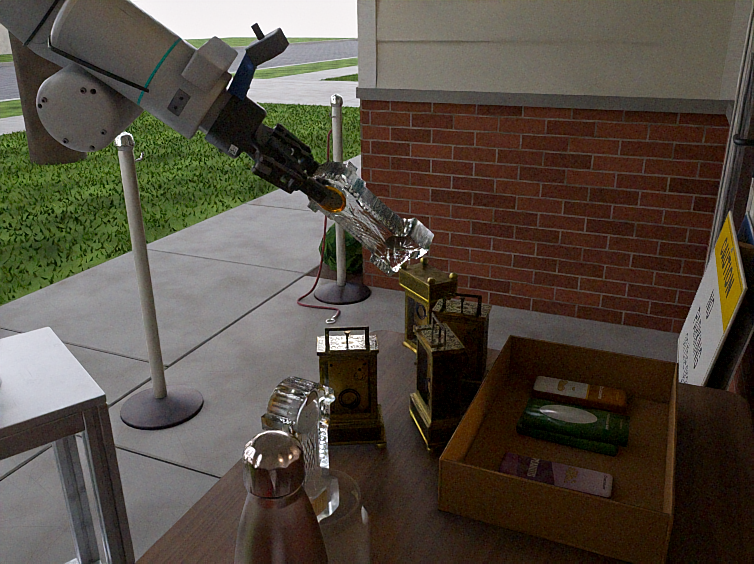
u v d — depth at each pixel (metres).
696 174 2.633
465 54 2.842
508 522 0.733
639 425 0.915
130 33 0.767
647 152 2.676
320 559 0.471
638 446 0.871
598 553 0.701
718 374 1.135
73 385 1.116
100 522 1.178
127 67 0.775
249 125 0.825
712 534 0.727
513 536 0.727
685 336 1.407
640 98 2.602
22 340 1.275
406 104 3.005
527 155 2.868
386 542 0.720
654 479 0.808
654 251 2.794
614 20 2.574
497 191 2.974
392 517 0.756
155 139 7.630
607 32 2.595
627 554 0.687
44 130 6.265
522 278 3.066
